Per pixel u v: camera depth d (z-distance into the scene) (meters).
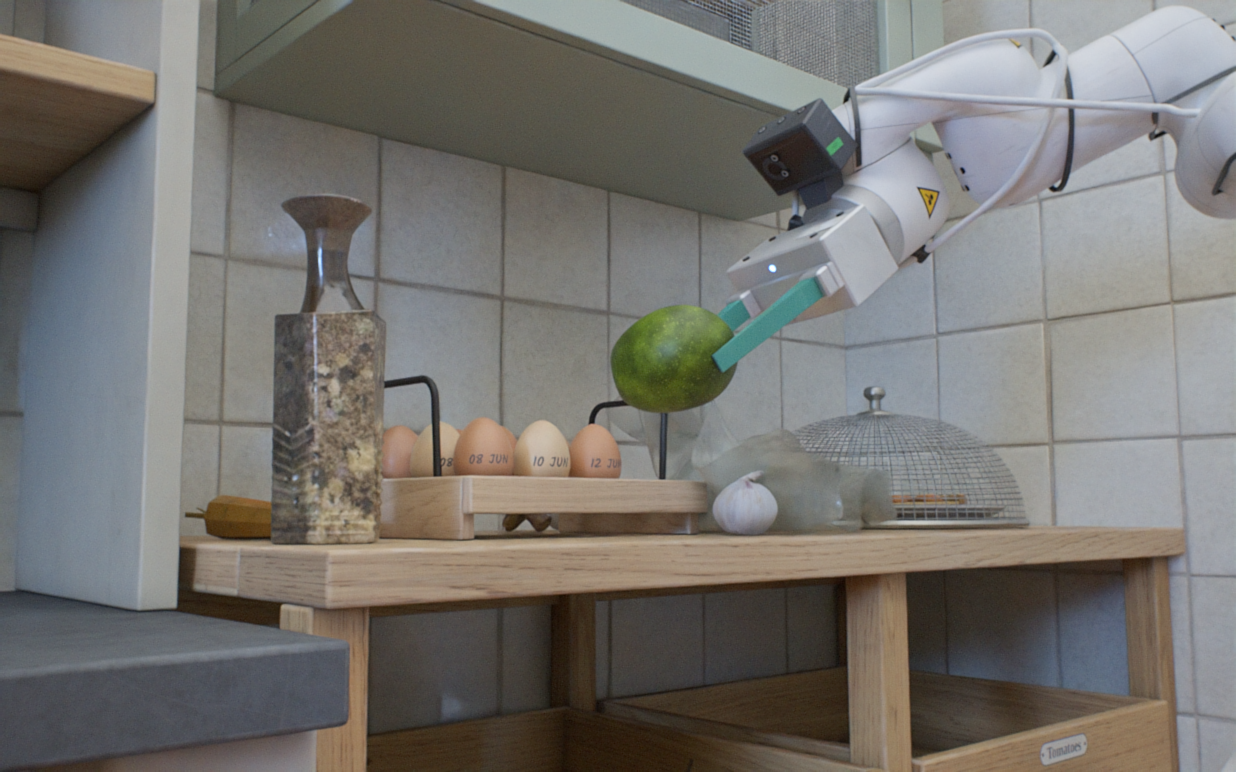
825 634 1.540
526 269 1.258
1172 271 1.282
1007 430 1.423
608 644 1.292
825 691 1.454
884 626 0.911
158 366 0.701
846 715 1.477
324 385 0.687
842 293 0.772
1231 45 0.796
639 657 1.318
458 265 1.199
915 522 1.107
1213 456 1.237
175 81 0.723
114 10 0.797
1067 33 1.398
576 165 1.248
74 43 0.868
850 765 0.907
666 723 1.140
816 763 0.930
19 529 0.890
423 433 0.850
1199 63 0.791
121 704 0.462
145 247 0.715
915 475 1.519
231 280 1.035
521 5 0.879
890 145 0.830
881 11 1.210
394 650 1.112
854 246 0.776
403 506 0.818
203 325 1.014
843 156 0.807
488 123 1.112
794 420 1.535
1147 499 1.287
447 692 1.147
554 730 1.169
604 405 1.018
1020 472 1.406
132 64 0.759
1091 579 1.330
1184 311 1.270
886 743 0.901
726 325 0.736
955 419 1.480
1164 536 1.212
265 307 1.054
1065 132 0.812
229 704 0.491
